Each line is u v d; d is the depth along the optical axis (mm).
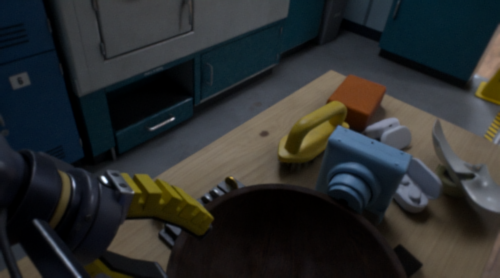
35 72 1344
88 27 1381
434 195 549
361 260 429
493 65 3101
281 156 575
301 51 3006
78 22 1343
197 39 1849
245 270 440
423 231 527
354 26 3367
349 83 751
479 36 2464
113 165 1828
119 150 1827
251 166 602
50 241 144
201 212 247
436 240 517
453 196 585
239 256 447
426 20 2641
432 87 2717
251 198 466
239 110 2285
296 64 2823
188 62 1967
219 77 2151
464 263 491
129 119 1851
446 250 505
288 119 713
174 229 476
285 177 589
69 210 180
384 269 405
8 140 1390
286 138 609
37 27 1275
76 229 179
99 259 214
